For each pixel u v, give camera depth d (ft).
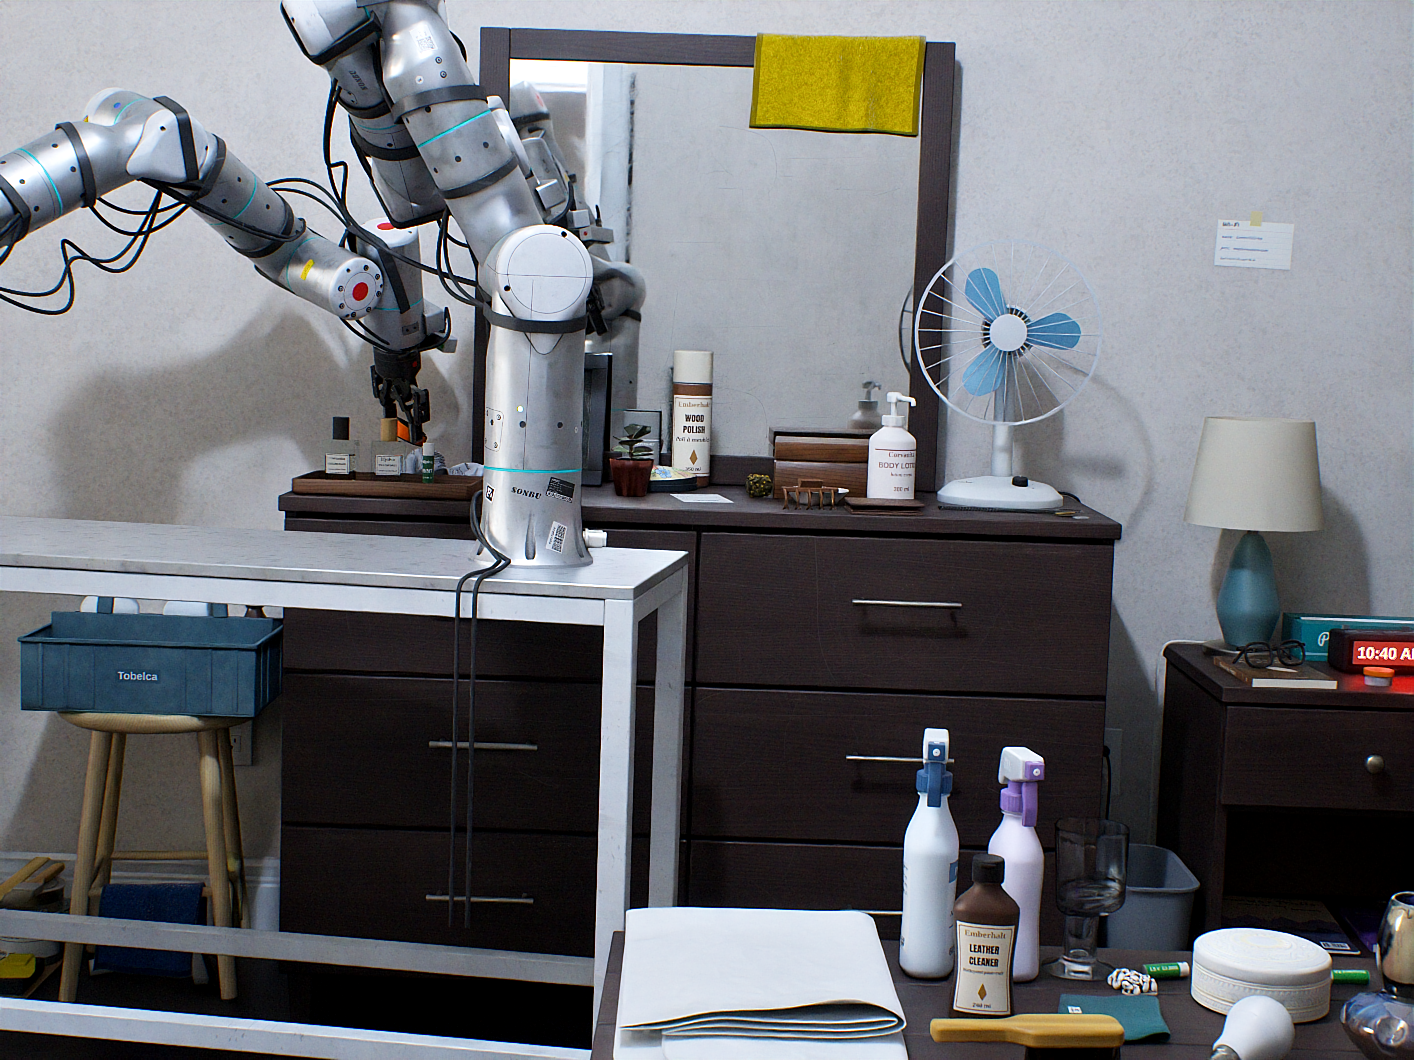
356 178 11.053
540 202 9.733
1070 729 9.751
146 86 11.010
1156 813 11.393
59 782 11.423
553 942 9.883
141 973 10.386
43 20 10.977
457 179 8.246
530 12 10.951
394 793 9.810
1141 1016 6.191
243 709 10.186
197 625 10.578
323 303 10.140
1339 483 11.187
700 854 9.831
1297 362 11.119
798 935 6.677
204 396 11.186
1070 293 11.088
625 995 6.170
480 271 8.516
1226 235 11.045
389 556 8.411
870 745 9.767
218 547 8.522
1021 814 6.601
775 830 9.815
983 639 9.708
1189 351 11.117
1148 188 11.025
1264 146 10.997
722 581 9.688
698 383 10.758
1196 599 11.262
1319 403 11.142
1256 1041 5.824
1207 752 10.117
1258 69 10.954
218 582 8.003
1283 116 10.979
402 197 9.261
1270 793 9.843
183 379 11.177
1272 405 11.145
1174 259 11.065
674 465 10.831
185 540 8.729
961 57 10.959
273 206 9.986
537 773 9.794
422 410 10.681
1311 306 11.086
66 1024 8.301
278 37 10.976
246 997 10.482
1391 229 11.039
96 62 10.998
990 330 10.273
